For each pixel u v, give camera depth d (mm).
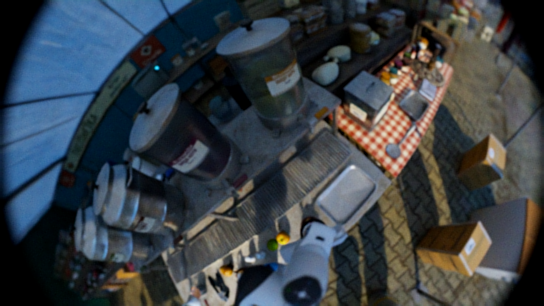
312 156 942
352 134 992
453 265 494
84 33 618
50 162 1176
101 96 1835
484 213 638
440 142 1327
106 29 890
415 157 1403
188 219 673
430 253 779
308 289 203
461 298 478
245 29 417
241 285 265
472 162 871
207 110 2691
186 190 743
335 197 833
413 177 1336
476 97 1224
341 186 847
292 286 210
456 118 1314
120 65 1843
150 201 511
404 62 979
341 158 910
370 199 768
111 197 367
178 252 915
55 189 1612
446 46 1600
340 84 963
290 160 1003
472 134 1132
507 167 686
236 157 670
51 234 1144
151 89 2066
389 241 1182
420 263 938
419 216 1156
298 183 928
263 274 287
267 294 250
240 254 842
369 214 1371
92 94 1657
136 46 1839
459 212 939
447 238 680
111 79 1824
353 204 786
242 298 256
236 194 623
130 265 1567
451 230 700
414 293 803
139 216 453
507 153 728
